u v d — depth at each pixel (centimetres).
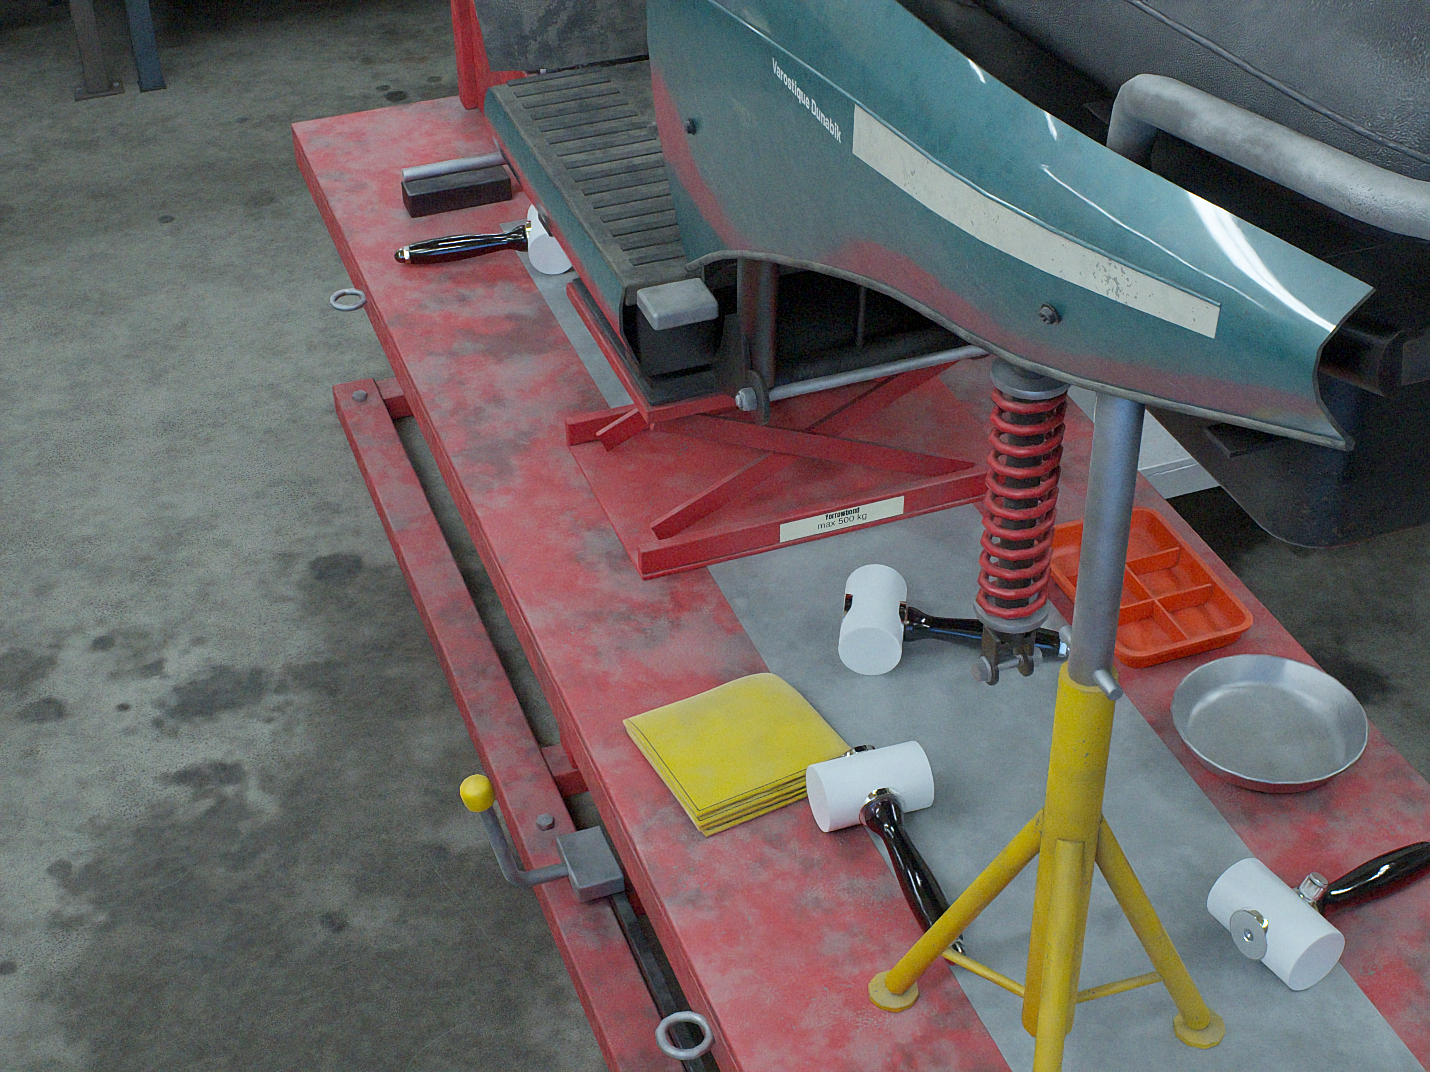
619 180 182.8
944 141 106.9
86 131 375.5
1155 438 251.7
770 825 162.8
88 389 307.5
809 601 184.6
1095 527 113.9
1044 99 119.0
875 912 155.4
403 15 414.0
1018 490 131.5
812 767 160.8
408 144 256.8
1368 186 82.7
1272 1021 146.5
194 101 384.5
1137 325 97.4
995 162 103.3
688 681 176.5
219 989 216.2
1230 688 172.6
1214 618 181.6
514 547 191.7
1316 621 260.6
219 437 296.9
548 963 218.4
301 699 252.1
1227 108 89.5
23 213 351.3
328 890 227.1
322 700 251.9
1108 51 99.5
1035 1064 130.2
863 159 115.4
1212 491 282.7
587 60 200.8
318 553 275.0
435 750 244.6
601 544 191.8
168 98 385.8
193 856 231.5
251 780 241.0
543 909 223.0
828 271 131.1
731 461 200.9
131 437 297.3
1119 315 98.1
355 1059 208.8
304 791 239.4
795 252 136.3
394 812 236.5
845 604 176.9
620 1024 206.0
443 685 253.7
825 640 180.4
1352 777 165.9
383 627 262.7
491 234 232.1
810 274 193.5
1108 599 116.6
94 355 315.0
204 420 300.5
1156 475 248.2
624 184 181.8
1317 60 89.0
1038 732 170.7
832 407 208.0
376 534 278.1
